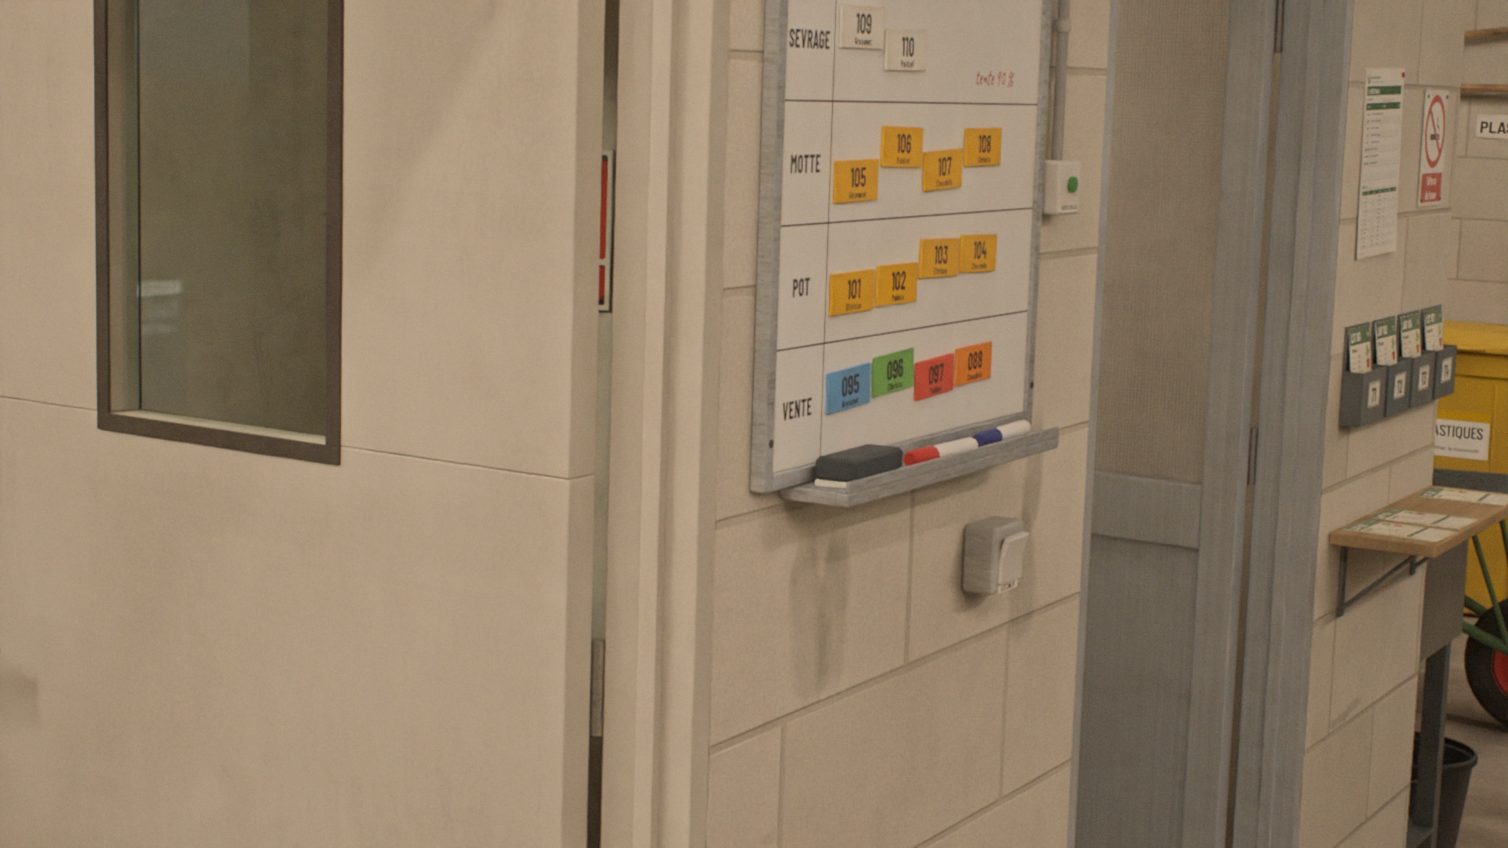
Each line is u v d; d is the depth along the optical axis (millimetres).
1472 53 8115
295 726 2346
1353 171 3678
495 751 2207
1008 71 2546
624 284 2131
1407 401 3944
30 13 2448
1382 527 3801
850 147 2262
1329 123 3605
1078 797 3917
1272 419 3701
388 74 2193
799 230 2194
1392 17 3774
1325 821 3902
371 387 2245
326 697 2318
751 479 2183
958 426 2527
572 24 2073
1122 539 3826
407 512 2236
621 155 2118
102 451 2457
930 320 2445
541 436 2139
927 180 2398
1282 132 3644
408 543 2239
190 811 2441
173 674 2433
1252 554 3741
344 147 2232
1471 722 6426
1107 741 3877
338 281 2250
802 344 2220
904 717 2514
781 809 2302
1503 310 8153
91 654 2498
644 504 2131
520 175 2121
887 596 2451
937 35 2394
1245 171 3632
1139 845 3865
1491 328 7786
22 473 2529
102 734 2502
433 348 2198
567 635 2150
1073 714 2921
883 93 2308
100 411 2448
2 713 2587
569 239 2099
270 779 2372
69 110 2431
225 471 2362
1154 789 3840
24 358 2508
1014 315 2621
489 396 2167
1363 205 3733
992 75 2513
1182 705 3798
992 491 2648
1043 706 2834
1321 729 3830
